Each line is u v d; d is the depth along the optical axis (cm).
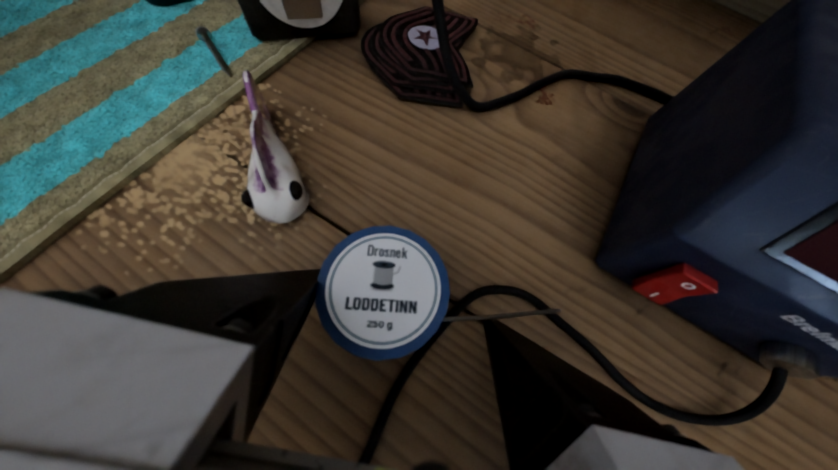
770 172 8.9
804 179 8.7
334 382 12.0
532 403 8.3
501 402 9.8
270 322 6.4
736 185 9.5
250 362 5.3
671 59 23.2
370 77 18.7
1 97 14.7
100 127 14.7
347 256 10.6
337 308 9.9
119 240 13.2
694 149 12.5
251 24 16.9
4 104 14.6
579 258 15.5
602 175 17.9
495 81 19.9
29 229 12.5
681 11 26.0
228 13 18.8
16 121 14.3
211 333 5.4
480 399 12.4
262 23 17.0
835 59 9.6
